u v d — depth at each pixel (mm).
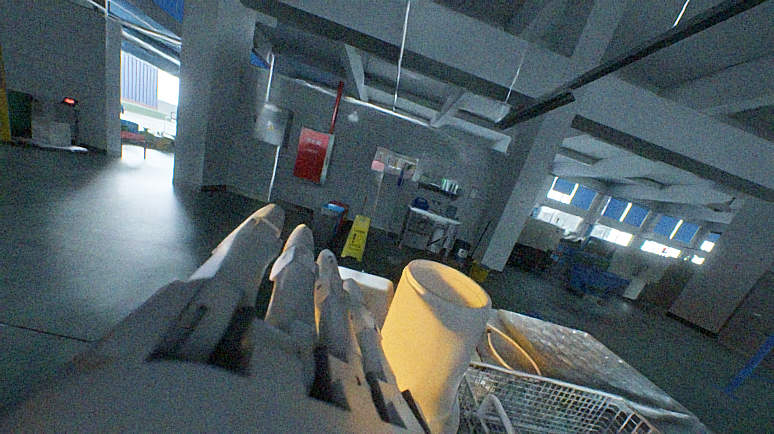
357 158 3826
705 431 496
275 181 3886
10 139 3033
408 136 3758
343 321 68
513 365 513
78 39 3275
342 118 3657
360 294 105
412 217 3564
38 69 3356
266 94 3535
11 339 875
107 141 3652
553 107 2122
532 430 361
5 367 790
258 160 3788
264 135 3513
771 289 3772
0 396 719
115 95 3581
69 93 3450
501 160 3903
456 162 3890
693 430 487
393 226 4157
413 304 158
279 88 3518
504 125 2917
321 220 2605
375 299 597
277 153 3717
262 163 3802
